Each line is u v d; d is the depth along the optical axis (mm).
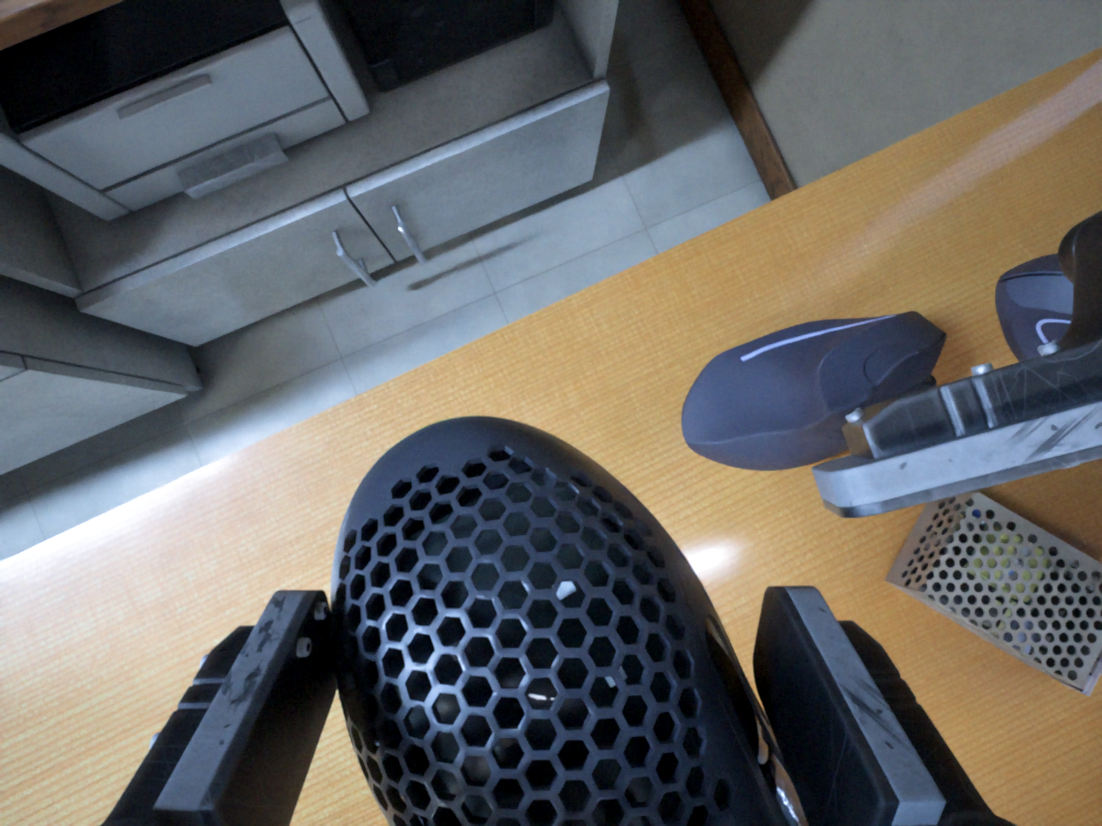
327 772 286
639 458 297
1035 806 287
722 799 111
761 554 294
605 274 1146
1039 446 78
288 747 86
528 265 1146
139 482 1117
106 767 286
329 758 287
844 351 240
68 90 625
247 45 631
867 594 293
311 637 95
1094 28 542
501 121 825
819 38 871
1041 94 310
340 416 297
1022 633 272
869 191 306
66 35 629
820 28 861
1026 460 78
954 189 306
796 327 292
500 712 112
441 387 299
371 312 1139
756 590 293
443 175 864
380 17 828
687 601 95
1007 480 78
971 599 271
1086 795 287
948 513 277
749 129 1124
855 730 75
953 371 300
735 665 101
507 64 828
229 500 295
